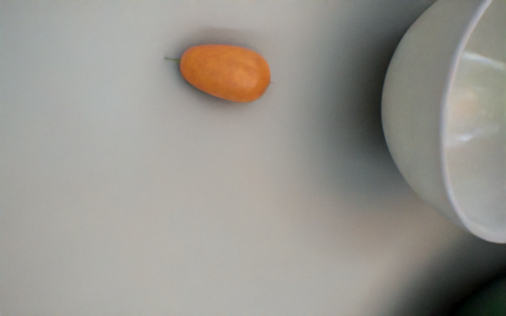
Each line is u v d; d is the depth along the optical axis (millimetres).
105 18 152
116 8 152
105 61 156
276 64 181
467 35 121
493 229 157
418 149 141
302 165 199
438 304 266
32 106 151
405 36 160
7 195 157
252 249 202
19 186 157
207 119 177
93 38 152
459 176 200
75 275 175
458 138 208
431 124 131
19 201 159
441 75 126
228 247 197
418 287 254
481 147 206
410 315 259
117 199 173
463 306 258
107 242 176
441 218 244
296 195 203
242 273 204
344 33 188
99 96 159
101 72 157
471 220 149
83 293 178
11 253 163
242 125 183
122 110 164
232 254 199
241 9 169
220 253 197
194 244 191
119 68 159
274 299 216
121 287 184
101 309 183
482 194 191
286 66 183
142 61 161
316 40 184
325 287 226
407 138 147
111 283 182
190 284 196
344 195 213
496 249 273
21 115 151
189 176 181
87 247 174
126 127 166
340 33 187
